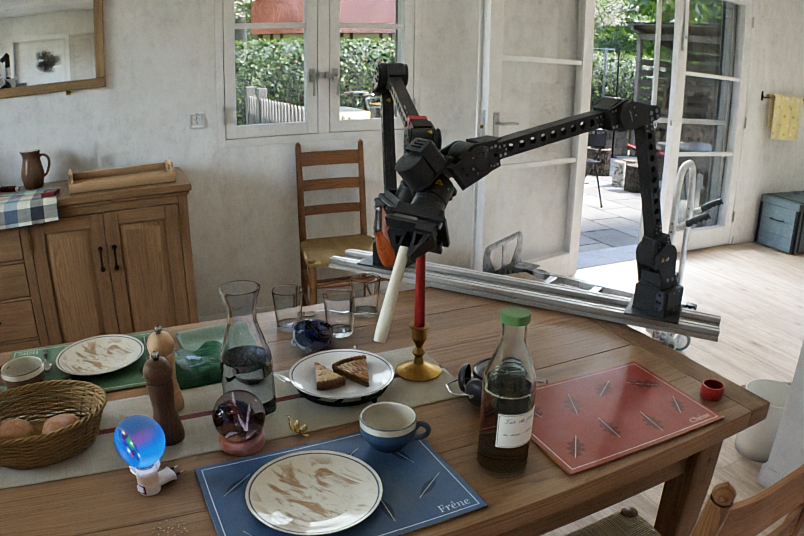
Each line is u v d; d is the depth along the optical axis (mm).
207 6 2757
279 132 3124
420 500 919
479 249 3584
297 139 3178
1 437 944
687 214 2885
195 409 1149
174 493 914
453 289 1761
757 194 5023
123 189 2453
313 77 3058
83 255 2438
